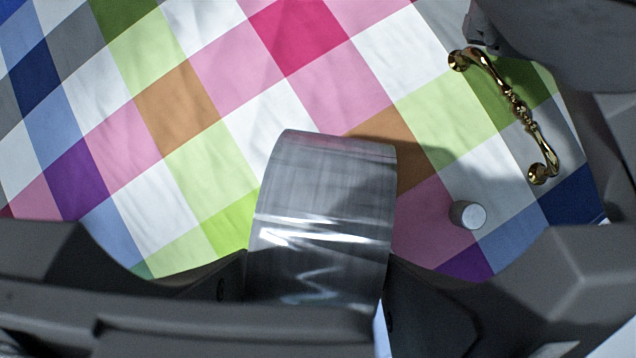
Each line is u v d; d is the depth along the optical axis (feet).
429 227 0.752
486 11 0.175
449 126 0.752
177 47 0.816
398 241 0.757
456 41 0.754
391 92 0.766
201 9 0.813
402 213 0.758
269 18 0.796
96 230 0.825
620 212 0.220
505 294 0.179
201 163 0.802
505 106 0.741
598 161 0.214
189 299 0.278
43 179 0.846
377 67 0.770
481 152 0.744
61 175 0.840
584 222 0.715
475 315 0.213
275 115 0.789
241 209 0.791
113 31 0.835
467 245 0.743
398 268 0.388
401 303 0.375
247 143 0.793
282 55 0.791
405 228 0.756
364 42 0.774
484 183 0.742
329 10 0.783
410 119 0.761
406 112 0.762
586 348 0.165
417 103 0.760
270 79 0.792
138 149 0.818
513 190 0.735
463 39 0.753
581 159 0.720
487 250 0.738
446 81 0.755
